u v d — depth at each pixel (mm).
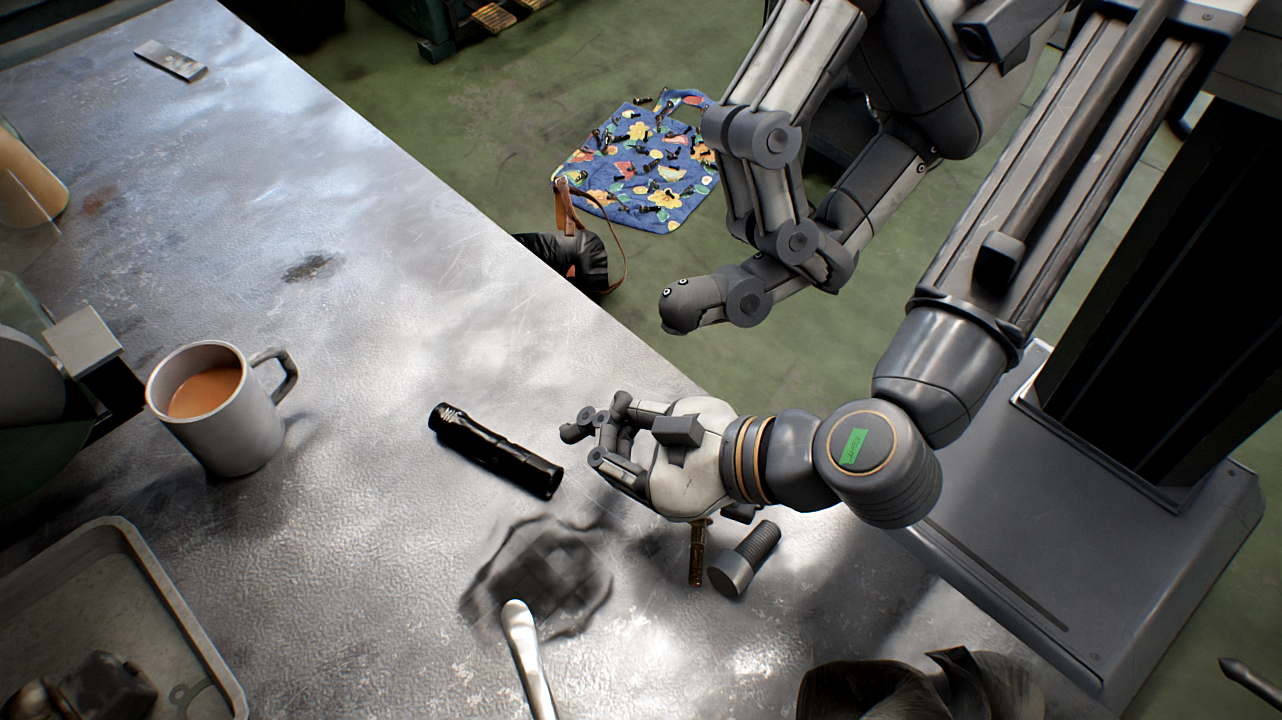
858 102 2108
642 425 639
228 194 935
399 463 725
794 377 1789
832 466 502
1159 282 1101
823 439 514
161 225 909
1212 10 519
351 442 739
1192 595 1269
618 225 2077
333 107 1020
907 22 258
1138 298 1139
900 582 647
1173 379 1170
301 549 681
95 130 1009
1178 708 1378
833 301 1908
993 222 519
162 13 1155
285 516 699
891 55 268
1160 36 532
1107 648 1182
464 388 769
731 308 288
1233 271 1023
